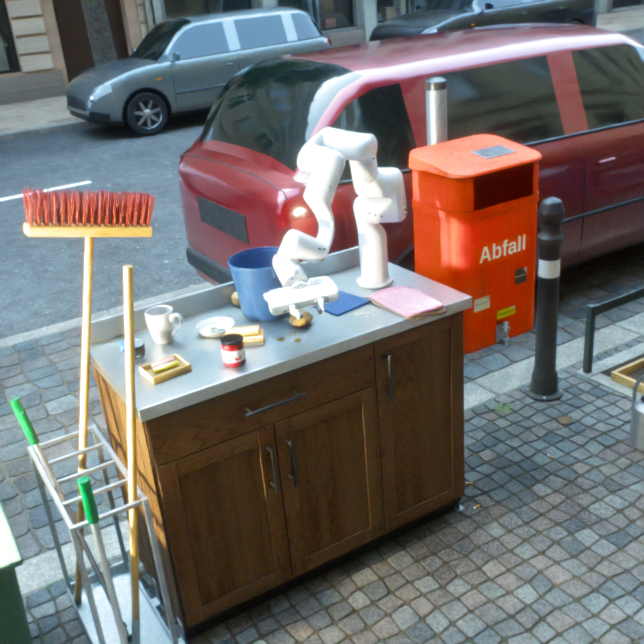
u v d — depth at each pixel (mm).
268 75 4163
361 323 2426
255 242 3908
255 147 3992
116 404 2345
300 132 3716
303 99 3788
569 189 4241
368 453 2558
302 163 2319
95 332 2459
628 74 4422
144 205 2312
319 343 2322
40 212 2168
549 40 4232
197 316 2593
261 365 2224
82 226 2242
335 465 2509
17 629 2075
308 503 2502
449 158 2780
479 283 2837
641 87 4467
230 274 4274
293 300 2204
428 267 2928
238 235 4057
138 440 2225
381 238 2627
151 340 2450
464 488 2866
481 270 2821
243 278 2440
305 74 3914
